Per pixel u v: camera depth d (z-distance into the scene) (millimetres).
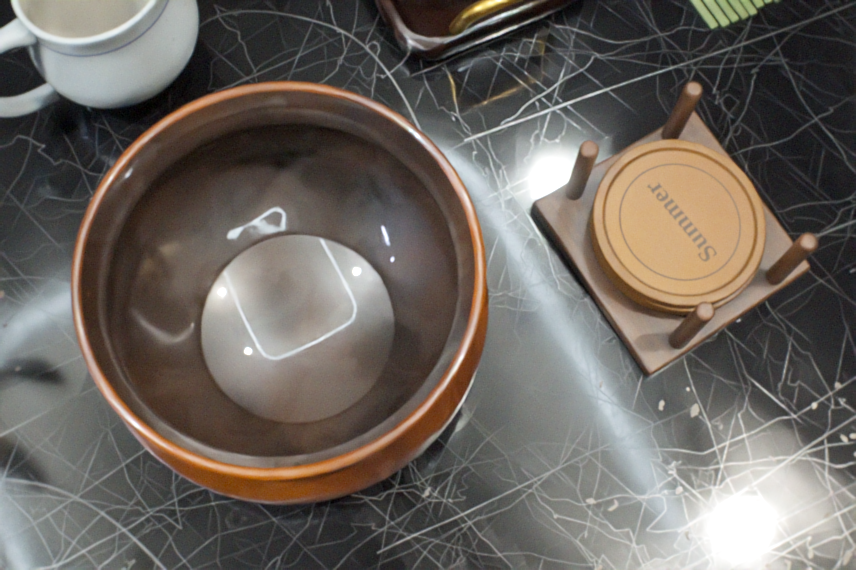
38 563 414
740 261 441
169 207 433
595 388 445
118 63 427
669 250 442
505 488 430
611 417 441
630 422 441
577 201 465
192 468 371
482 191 474
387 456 374
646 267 439
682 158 456
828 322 457
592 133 485
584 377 447
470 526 425
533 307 456
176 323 434
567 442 437
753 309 458
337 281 449
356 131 400
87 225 371
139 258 427
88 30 486
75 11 479
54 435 432
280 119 402
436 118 485
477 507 428
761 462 436
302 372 435
